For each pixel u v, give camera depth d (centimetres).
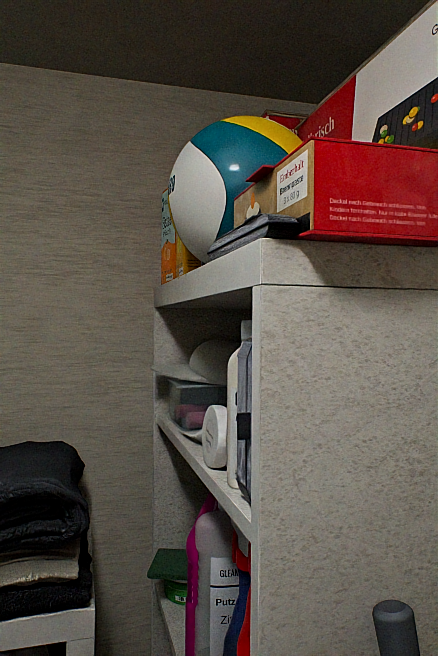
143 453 111.1
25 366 104.8
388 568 43.7
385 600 43.1
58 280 106.5
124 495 110.1
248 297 59.6
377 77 61.3
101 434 108.8
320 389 42.0
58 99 106.5
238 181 60.0
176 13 86.7
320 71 106.0
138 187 110.8
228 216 61.2
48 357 106.0
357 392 42.9
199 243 65.6
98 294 108.6
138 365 110.8
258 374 40.8
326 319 42.1
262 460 40.7
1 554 70.7
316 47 96.9
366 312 43.1
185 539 98.4
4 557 70.4
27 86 104.9
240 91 115.2
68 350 107.0
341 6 84.6
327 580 42.2
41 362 105.6
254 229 42.8
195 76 108.4
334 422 42.3
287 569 41.3
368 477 43.1
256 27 90.6
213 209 61.5
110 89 109.2
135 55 100.2
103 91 108.8
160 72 106.8
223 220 61.6
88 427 108.1
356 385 42.8
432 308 44.8
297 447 41.5
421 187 41.3
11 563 70.1
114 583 109.6
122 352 109.9
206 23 89.5
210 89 114.3
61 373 106.7
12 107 104.2
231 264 48.3
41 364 105.6
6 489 65.7
